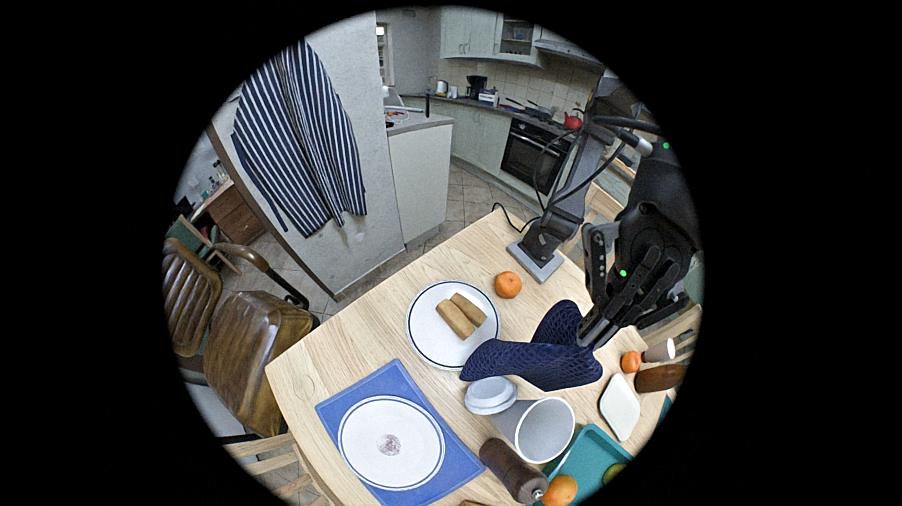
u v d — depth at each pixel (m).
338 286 1.102
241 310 0.519
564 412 0.162
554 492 0.129
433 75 1.782
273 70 0.172
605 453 0.174
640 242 0.072
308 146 0.392
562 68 0.749
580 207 0.297
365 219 0.906
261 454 0.516
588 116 0.187
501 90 1.396
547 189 1.405
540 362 0.166
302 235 0.698
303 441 0.219
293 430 0.227
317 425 0.244
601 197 0.433
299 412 0.252
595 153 0.227
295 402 0.262
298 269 1.318
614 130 0.057
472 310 0.353
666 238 0.058
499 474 0.145
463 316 0.346
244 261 1.365
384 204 0.922
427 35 1.198
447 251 0.469
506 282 0.371
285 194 0.512
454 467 0.214
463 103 1.400
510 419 0.183
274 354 0.493
